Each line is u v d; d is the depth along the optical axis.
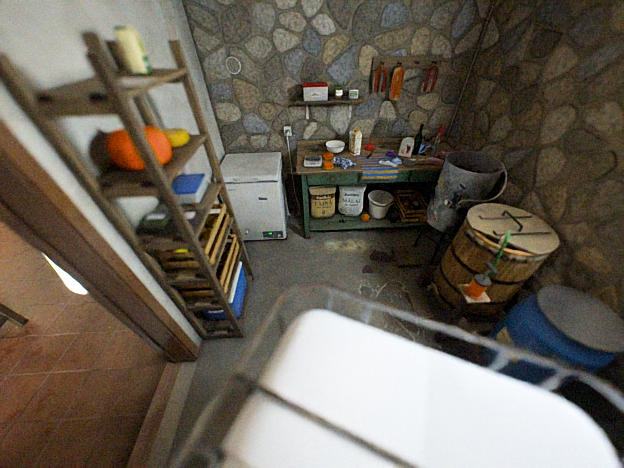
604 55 1.238
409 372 0.692
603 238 1.278
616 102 1.198
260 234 2.690
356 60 2.149
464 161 2.027
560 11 1.442
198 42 1.997
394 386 0.666
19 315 1.997
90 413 1.570
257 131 2.509
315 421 0.616
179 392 1.655
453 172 1.792
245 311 2.029
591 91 1.301
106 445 1.451
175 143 1.240
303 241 2.772
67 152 0.866
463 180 1.760
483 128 2.103
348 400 0.642
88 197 0.990
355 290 2.267
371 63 2.165
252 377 1.721
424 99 2.391
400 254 2.517
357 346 0.749
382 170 2.206
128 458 1.407
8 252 2.673
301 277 2.385
